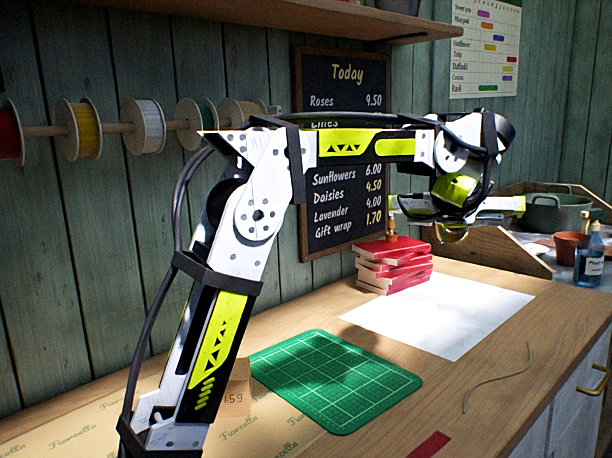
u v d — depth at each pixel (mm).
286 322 1059
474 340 942
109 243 839
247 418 727
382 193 1383
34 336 773
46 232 761
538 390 769
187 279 966
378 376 823
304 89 1095
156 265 911
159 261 914
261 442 672
